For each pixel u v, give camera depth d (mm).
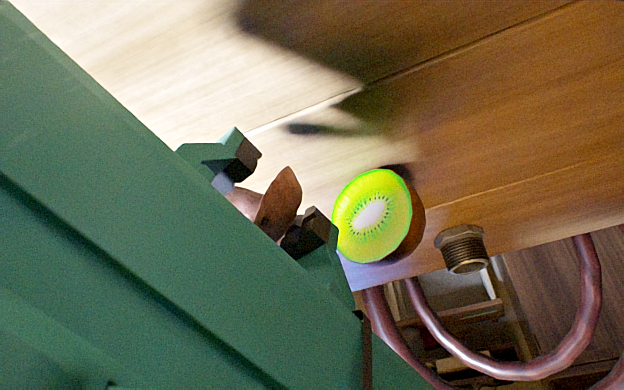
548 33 179
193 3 149
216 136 210
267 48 169
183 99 187
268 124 210
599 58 195
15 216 73
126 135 99
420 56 182
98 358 69
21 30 92
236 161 146
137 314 81
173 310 86
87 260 79
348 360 118
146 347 79
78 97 94
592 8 171
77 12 147
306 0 153
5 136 77
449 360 1562
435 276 1988
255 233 116
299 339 107
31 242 73
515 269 1410
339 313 126
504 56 187
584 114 230
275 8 154
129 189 91
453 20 168
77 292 74
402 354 536
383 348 135
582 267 485
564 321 1287
